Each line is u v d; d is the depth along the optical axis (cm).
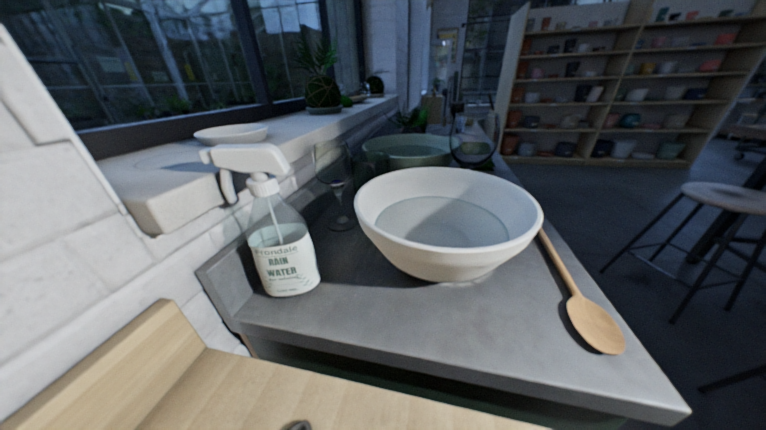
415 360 28.3
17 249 16.9
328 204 61.7
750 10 255.0
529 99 314.3
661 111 312.8
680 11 266.1
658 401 23.3
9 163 16.2
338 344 30.3
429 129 148.6
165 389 25.2
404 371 32.0
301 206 48.9
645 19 250.2
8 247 16.4
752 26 253.2
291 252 31.9
